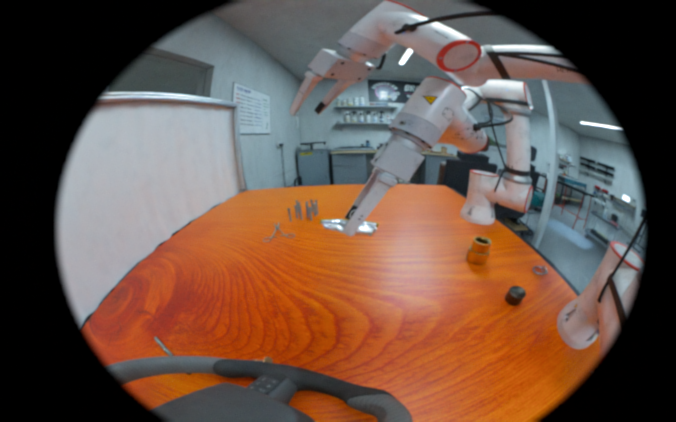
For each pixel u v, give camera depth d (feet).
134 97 0.815
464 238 2.003
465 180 4.739
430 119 0.845
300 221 2.546
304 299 1.300
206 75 2.806
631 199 4.239
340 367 0.807
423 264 1.630
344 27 3.434
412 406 0.539
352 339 0.988
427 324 1.049
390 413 0.343
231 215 2.880
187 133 2.262
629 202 4.552
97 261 0.861
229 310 1.149
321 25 3.184
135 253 1.530
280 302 1.265
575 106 4.246
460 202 3.142
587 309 0.508
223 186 3.719
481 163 4.375
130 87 2.112
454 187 4.901
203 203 3.056
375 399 0.442
